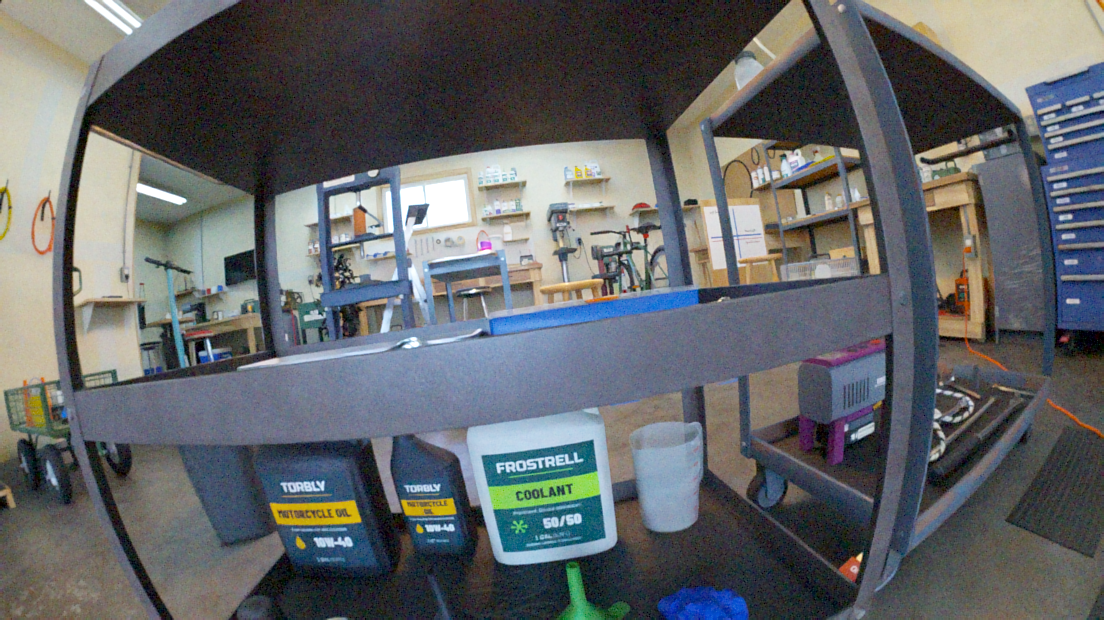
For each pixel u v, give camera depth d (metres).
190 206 3.915
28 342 0.645
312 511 0.437
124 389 0.157
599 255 3.124
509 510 0.485
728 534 0.484
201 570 0.515
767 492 0.683
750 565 0.402
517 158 4.832
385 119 0.437
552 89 0.445
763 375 1.762
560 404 0.196
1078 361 0.533
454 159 4.730
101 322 1.366
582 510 0.492
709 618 0.300
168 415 0.164
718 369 0.206
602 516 0.497
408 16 0.258
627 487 0.660
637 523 0.569
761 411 1.298
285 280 4.477
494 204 4.813
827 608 0.280
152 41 0.144
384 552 0.470
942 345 1.394
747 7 0.279
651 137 0.647
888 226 0.221
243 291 4.383
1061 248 0.609
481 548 0.546
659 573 0.434
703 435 0.662
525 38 0.328
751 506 0.491
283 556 0.441
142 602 0.147
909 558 0.390
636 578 0.433
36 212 0.653
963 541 0.344
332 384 0.181
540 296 4.292
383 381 0.185
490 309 4.844
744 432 0.735
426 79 0.370
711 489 0.627
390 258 4.634
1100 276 0.395
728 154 4.213
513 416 0.193
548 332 0.194
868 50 0.283
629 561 0.473
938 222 1.721
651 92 0.475
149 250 3.708
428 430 0.188
